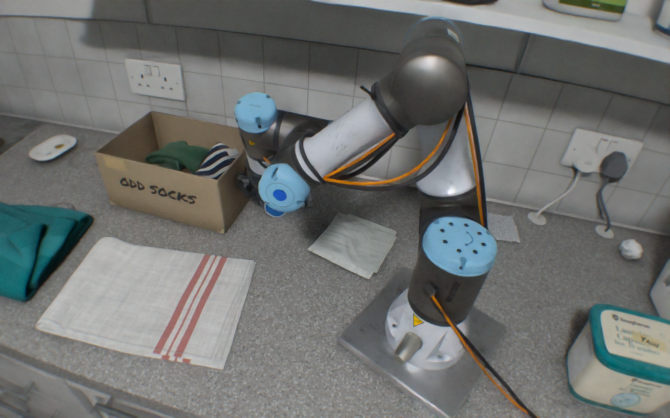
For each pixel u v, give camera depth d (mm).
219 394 541
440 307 507
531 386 574
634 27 534
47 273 668
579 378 541
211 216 763
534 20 483
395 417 532
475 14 495
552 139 805
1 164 916
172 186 743
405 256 771
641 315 541
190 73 898
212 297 658
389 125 418
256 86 882
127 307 631
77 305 617
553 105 763
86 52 920
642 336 510
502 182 893
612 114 744
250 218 826
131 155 857
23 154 954
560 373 592
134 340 584
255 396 543
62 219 708
